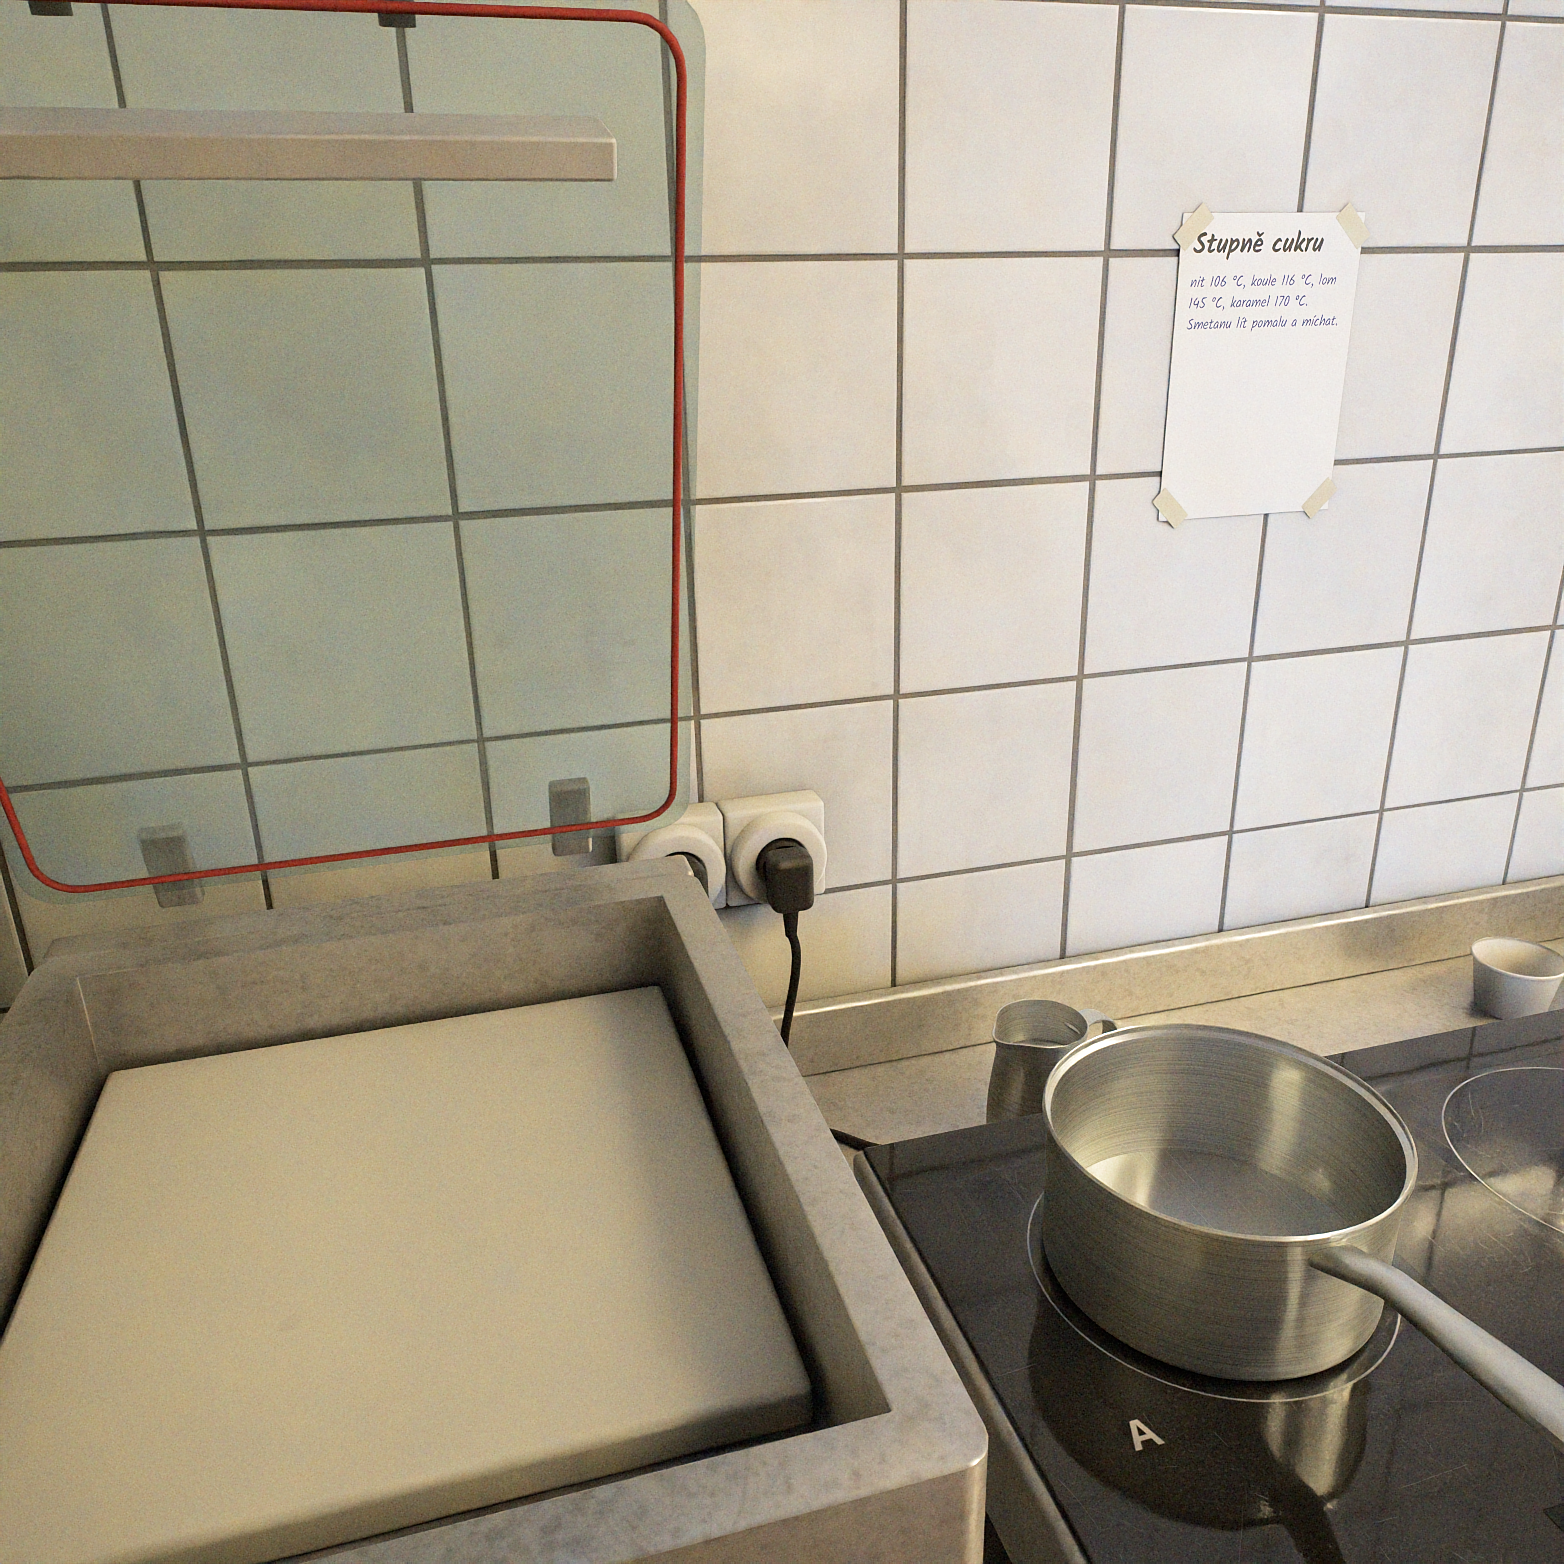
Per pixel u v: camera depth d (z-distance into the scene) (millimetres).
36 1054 576
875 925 969
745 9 735
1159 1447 553
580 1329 482
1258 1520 518
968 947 1001
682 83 497
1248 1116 718
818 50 753
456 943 696
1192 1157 734
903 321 822
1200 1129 732
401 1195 559
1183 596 948
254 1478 422
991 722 938
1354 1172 667
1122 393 880
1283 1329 570
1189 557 938
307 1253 525
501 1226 538
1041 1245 674
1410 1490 530
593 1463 436
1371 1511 521
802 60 752
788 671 880
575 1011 705
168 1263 521
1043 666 935
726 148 757
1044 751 960
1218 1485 534
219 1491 418
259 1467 426
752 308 792
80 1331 487
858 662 892
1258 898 1067
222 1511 411
